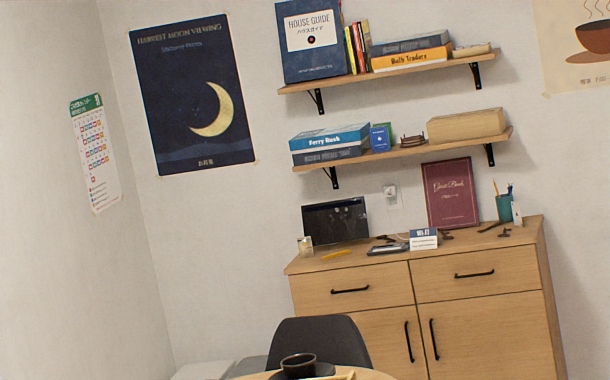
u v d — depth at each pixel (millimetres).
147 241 5244
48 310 4359
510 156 4846
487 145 4852
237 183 5114
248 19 4967
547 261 4835
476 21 4772
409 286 4665
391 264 4663
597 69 4707
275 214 5104
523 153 4832
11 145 4273
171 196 5189
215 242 5187
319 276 4735
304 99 4981
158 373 5164
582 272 4874
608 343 4907
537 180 4841
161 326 5259
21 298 4195
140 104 5138
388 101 4908
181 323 5294
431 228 4650
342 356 3792
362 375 3647
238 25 4980
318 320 3821
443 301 4649
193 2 5002
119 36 5100
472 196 4853
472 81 4820
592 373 4945
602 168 4778
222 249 5186
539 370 4619
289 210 5088
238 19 4976
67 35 4798
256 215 5123
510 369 4643
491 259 4576
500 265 4573
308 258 4859
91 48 4985
